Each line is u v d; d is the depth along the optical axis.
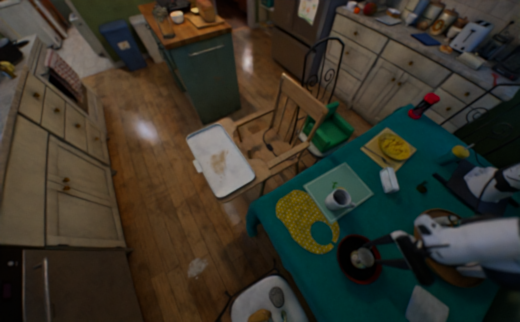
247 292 0.802
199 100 1.660
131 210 1.432
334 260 0.623
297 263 0.608
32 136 0.890
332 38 0.899
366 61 1.627
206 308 1.105
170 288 1.157
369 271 0.565
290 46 2.162
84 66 2.599
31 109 0.954
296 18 1.856
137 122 1.959
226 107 1.940
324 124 1.269
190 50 1.262
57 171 0.959
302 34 1.903
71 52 2.857
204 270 1.221
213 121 1.979
